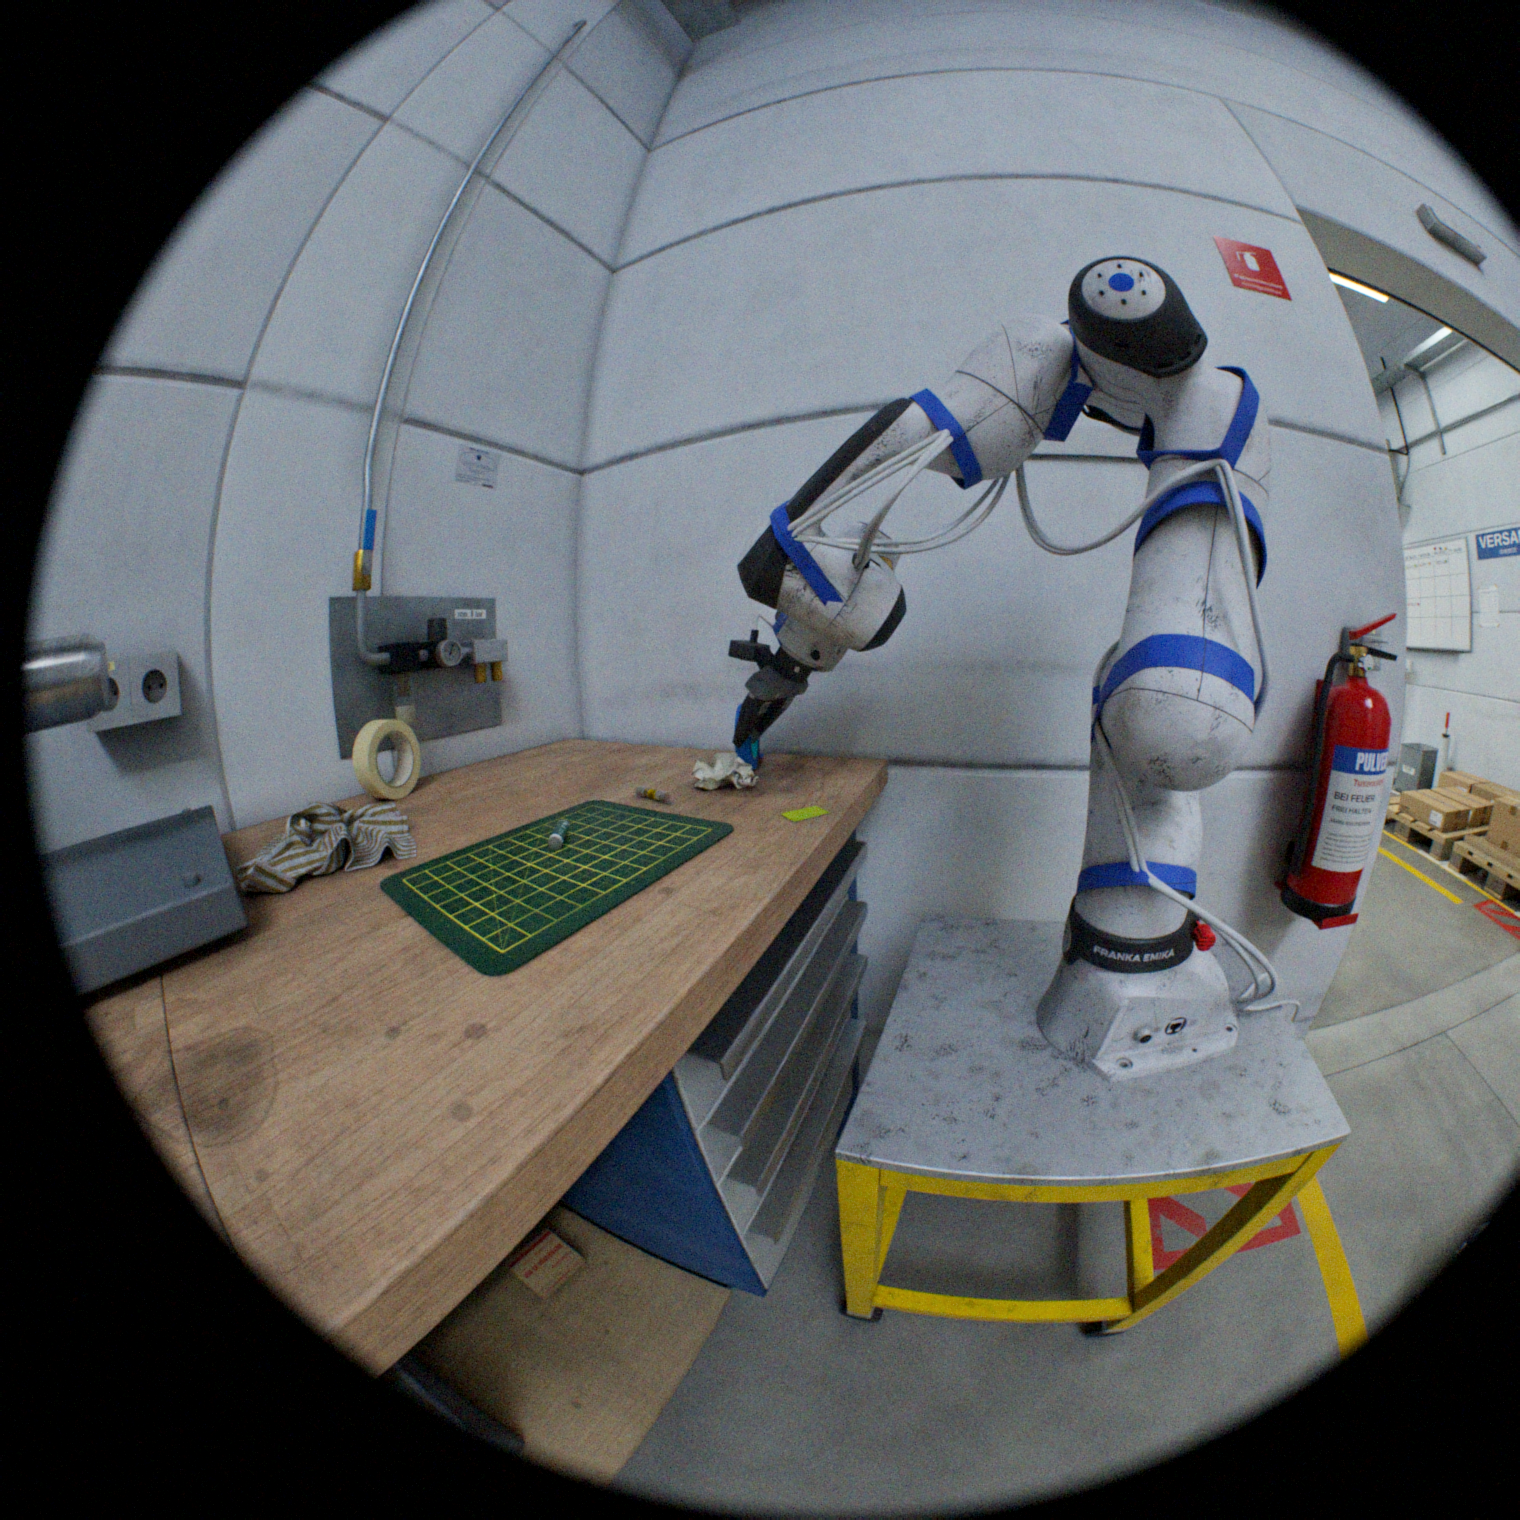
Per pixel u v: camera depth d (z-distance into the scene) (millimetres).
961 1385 210
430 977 195
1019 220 613
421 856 347
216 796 254
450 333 519
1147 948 327
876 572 493
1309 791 536
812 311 755
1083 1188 222
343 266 258
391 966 191
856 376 755
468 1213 71
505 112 323
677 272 815
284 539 343
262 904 186
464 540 673
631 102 606
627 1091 172
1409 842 1539
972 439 390
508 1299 215
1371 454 487
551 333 748
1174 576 294
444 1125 105
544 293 689
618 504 918
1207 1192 473
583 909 303
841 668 832
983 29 433
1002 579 742
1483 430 977
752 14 556
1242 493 265
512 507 769
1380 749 441
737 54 633
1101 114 468
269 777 342
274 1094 63
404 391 476
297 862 251
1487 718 1427
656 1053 199
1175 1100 267
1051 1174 231
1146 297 233
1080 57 400
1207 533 280
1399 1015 631
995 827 794
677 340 837
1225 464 254
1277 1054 269
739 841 452
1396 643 527
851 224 701
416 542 576
